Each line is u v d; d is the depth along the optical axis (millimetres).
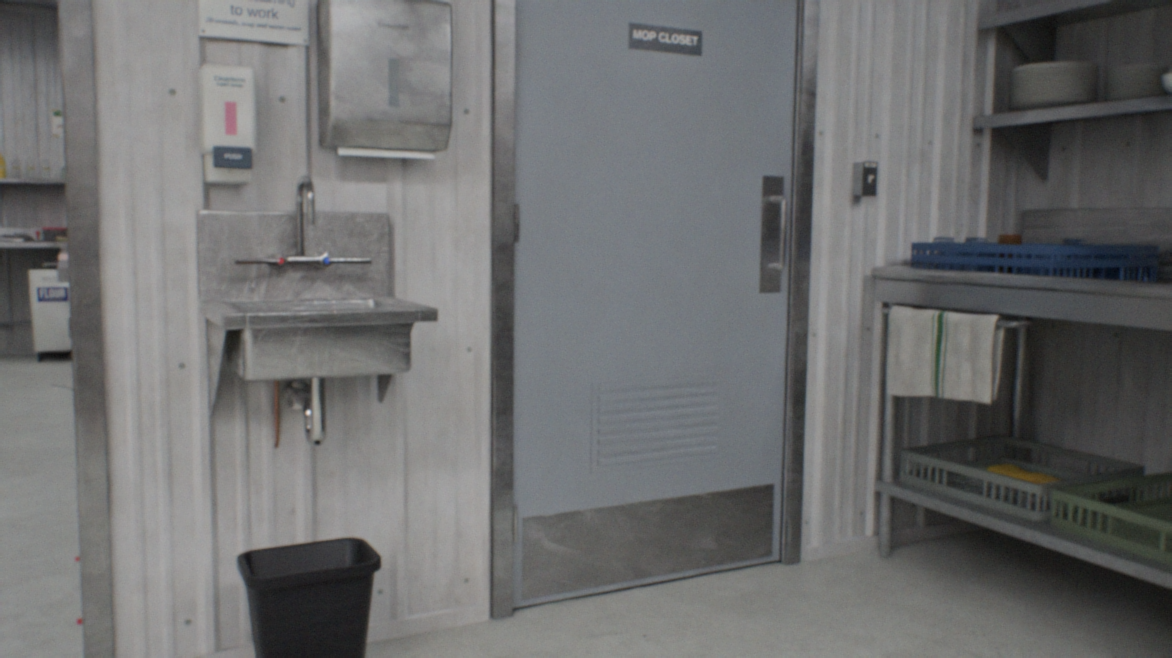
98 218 2102
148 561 2229
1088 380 3277
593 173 2661
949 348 2761
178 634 2274
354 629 2158
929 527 3343
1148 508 2822
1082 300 2467
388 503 2477
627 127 2696
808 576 2976
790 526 3059
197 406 2236
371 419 2437
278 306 2196
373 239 2341
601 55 2640
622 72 2673
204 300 2180
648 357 2795
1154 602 2797
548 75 2574
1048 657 2427
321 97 2245
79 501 2152
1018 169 3409
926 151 3206
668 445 2844
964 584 2923
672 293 2812
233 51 2210
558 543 2715
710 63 2800
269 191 2275
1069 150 3292
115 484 2183
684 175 2794
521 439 2635
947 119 3236
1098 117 3142
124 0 2101
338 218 2299
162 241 2179
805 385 3034
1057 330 3368
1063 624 2633
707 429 2902
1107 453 3225
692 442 2882
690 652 2433
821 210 3028
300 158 2286
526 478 2653
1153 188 3058
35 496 3747
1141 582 2956
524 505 2657
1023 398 3367
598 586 2787
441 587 2564
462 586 2591
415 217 2441
